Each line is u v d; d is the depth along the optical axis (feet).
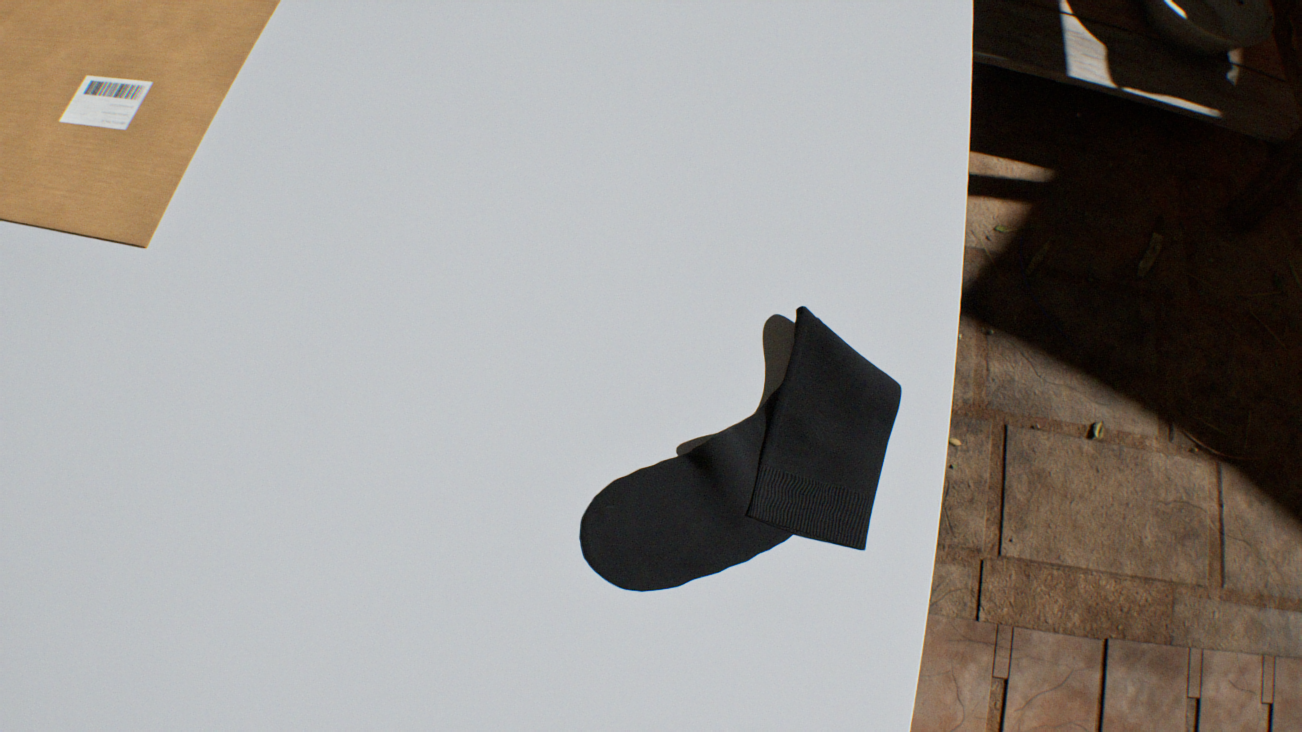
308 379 1.857
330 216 2.013
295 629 1.657
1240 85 4.602
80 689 1.593
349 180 2.052
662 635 1.663
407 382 1.856
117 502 1.746
